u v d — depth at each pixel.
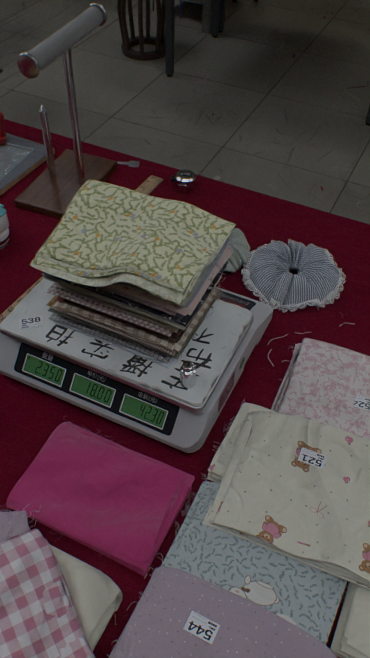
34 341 0.910
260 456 0.843
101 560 0.785
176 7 4.112
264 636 0.685
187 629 0.688
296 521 0.779
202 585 0.726
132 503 0.818
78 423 0.926
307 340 1.038
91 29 1.151
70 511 0.808
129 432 0.918
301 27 3.937
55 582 0.684
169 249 0.780
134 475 0.846
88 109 3.137
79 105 3.163
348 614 0.723
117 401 0.901
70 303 0.894
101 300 0.860
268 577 0.743
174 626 0.691
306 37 3.832
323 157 2.887
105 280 0.787
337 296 1.130
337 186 2.725
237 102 3.230
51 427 0.920
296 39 3.803
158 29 3.433
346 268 1.184
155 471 0.852
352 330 1.073
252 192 1.349
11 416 0.931
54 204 1.269
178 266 0.763
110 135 2.969
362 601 0.730
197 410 0.845
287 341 1.051
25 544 0.695
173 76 3.416
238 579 0.740
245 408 0.916
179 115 3.121
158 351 0.880
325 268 1.116
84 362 0.890
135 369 0.878
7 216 1.267
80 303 0.866
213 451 0.899
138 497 0.824
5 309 1.085
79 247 0.830
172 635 0.685
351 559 0.748
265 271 1.106
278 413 0.895
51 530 0.811
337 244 1.233
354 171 2.813
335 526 0.776
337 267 1.186
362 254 1.214
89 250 0.825
